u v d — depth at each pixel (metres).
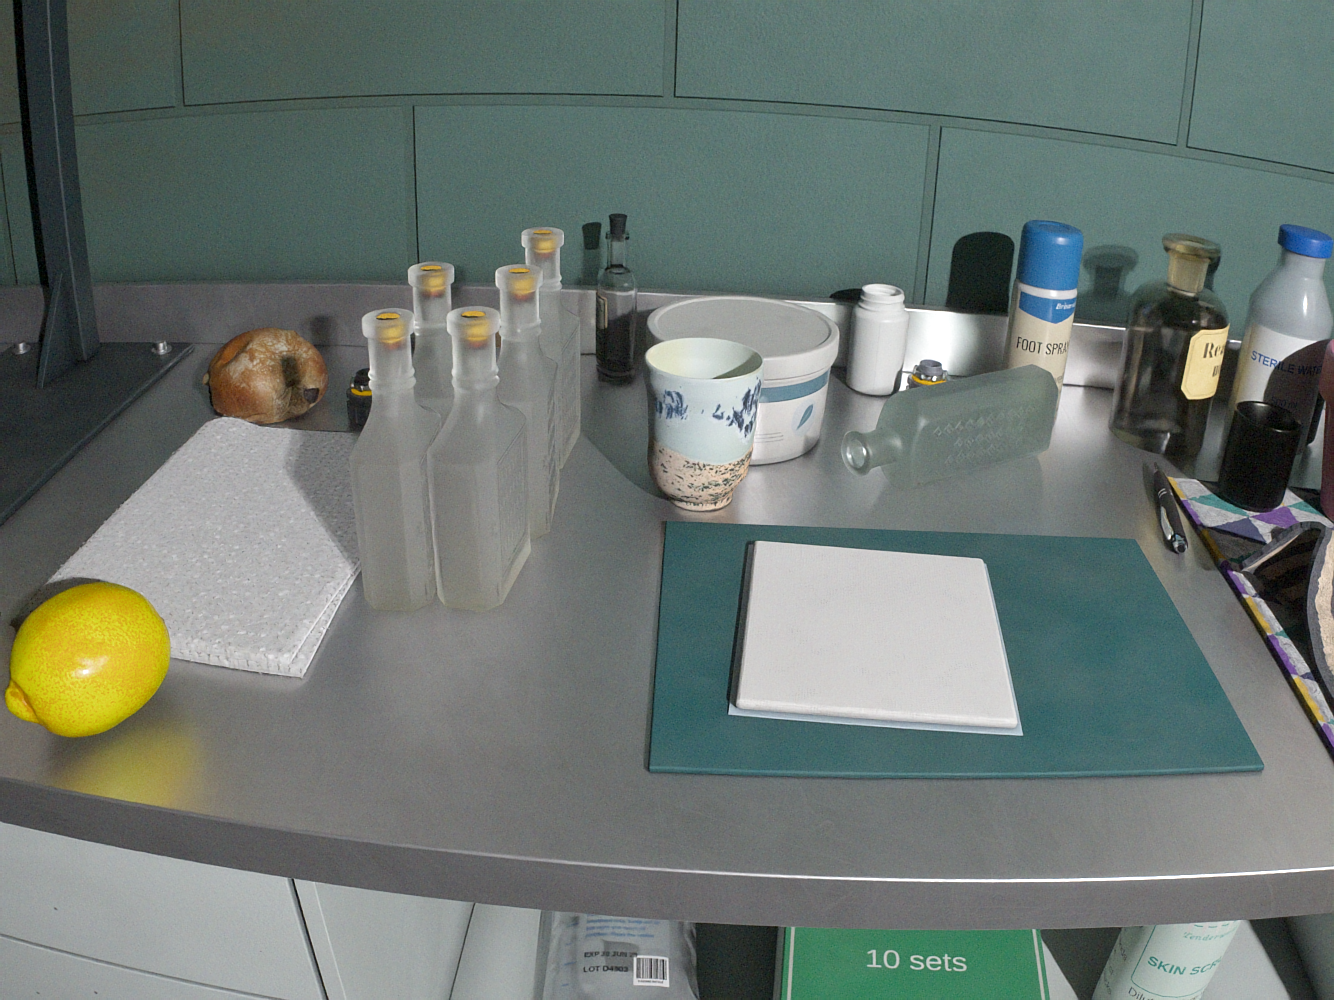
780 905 0.482
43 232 0.904
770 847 0.488
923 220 0.949
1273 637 0.630
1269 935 0.922
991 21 0.862
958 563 0.688
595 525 0.739
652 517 0.751
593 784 0.522
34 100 0.845
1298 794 0.510
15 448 0.800
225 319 1.013
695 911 0.487
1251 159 0.893
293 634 0.600
